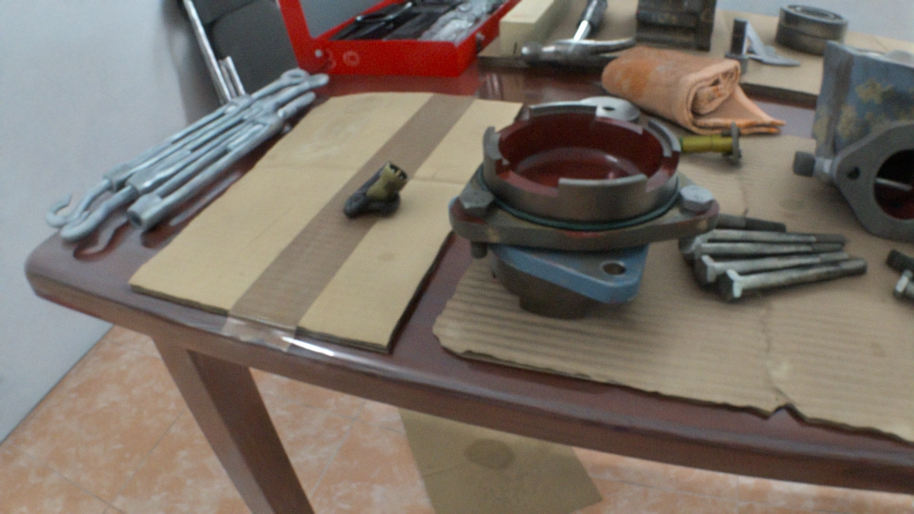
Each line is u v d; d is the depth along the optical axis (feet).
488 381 0.963
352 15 2.704
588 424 0.908
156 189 1.573
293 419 3.958
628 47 2.111
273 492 2.135
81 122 4.188
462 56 2.244
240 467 1.989
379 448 3.734
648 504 3.250
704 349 0.967
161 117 5.067
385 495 3.435
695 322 1.020
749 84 2.007
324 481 3.531
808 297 1.050
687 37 2.357
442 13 2.870
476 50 2.419
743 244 1.140
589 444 0.935
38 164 3.850
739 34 2.010
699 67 1.783
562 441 0.952
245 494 2.150
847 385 0.858
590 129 1.162
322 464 3.640
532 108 1.144
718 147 1.501
